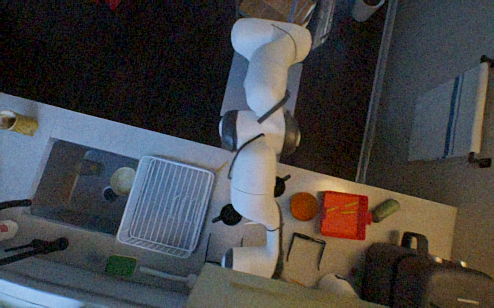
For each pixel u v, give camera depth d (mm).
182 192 914
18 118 840
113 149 926
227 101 999
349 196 936
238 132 533
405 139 1403
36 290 642
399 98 1576
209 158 937
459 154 962
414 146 1202
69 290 738
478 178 901
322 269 902
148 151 930
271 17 1741
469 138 900
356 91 1969
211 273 391
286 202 928
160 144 936
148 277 872
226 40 1978
